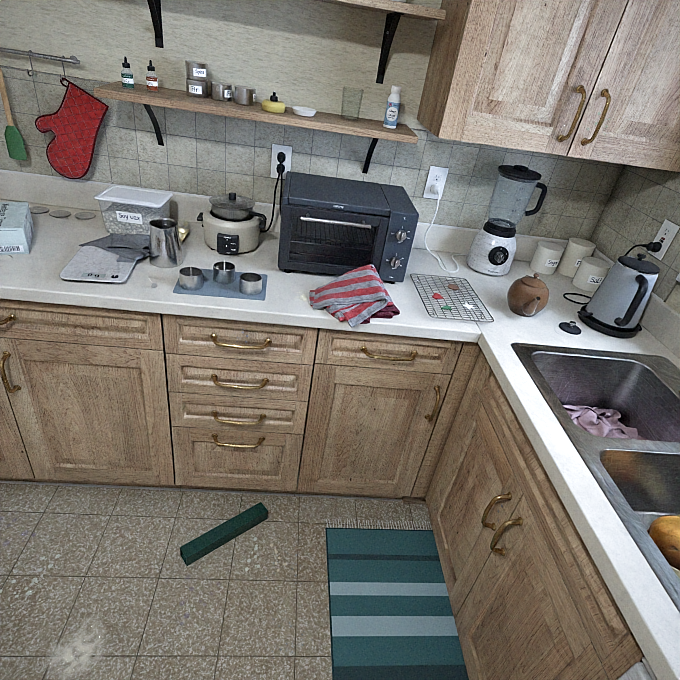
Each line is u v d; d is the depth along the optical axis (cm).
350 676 139.3
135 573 155.8
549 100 131.5
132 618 144.5
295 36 147.5
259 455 166.8
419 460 172.4
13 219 137.8
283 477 173.8
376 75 154.6
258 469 170.9
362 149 166.3
